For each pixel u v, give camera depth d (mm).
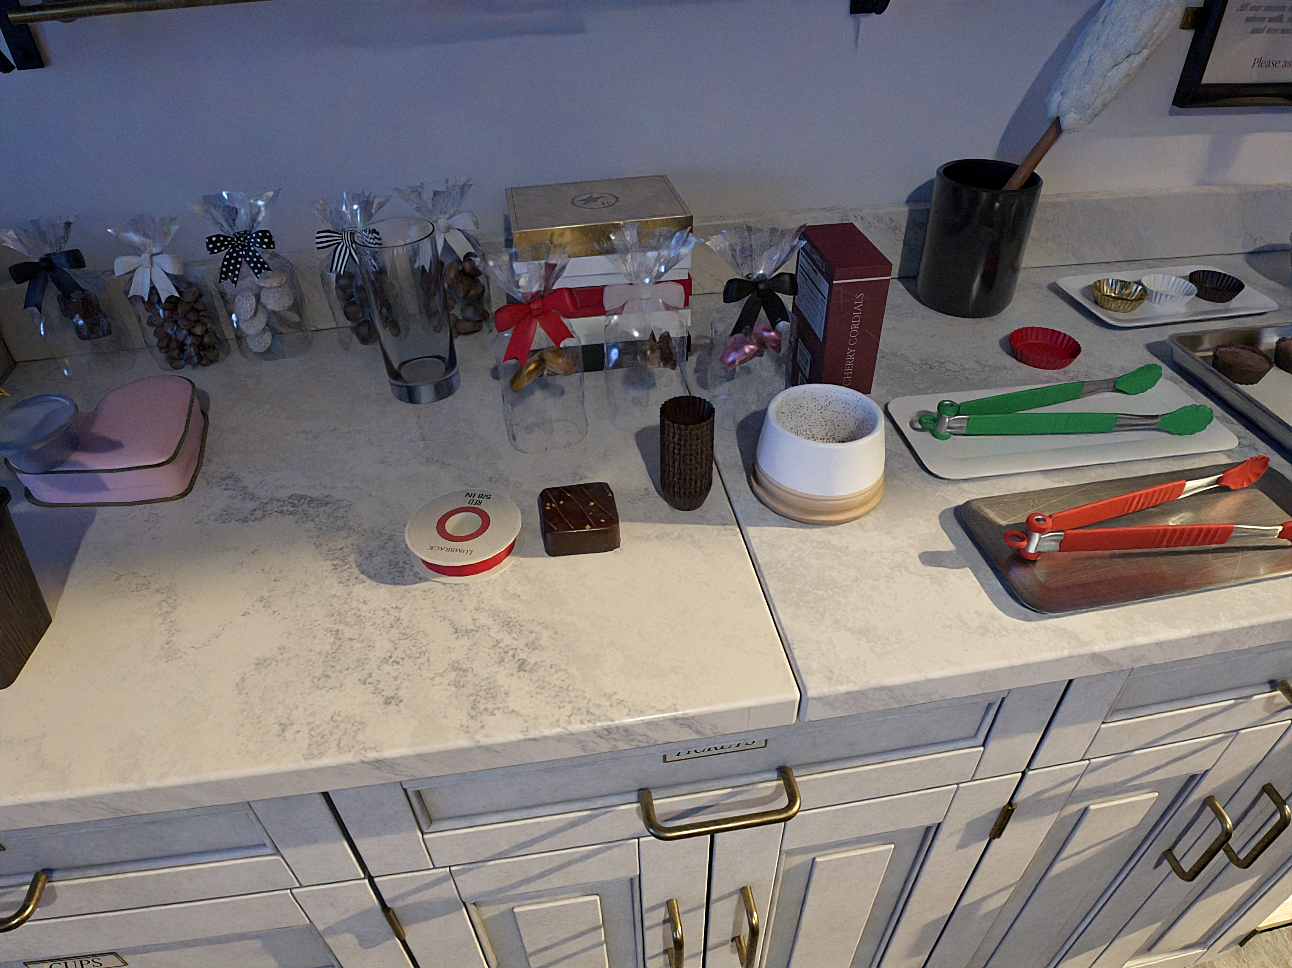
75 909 545
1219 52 805
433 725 456
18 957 576
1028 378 730
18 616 484
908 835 679
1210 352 752
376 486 626
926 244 816
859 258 600
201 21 661
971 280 792
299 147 736
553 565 554
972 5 749
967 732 590
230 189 748
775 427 565
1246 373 699
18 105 674
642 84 750
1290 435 620
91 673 487
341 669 488
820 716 483
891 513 589
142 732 453
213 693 474
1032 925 859
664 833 530
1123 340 783
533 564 556
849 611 516
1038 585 526
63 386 756
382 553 567
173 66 678
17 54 646
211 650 500
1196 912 937
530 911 648
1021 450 637
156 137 710
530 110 749
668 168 803
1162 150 870
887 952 827
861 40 755
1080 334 793
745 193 831
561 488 582
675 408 572
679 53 738
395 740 448
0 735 451
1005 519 577
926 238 815
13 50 643
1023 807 667
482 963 690
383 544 574
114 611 527
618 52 730
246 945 624
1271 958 1151
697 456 559
